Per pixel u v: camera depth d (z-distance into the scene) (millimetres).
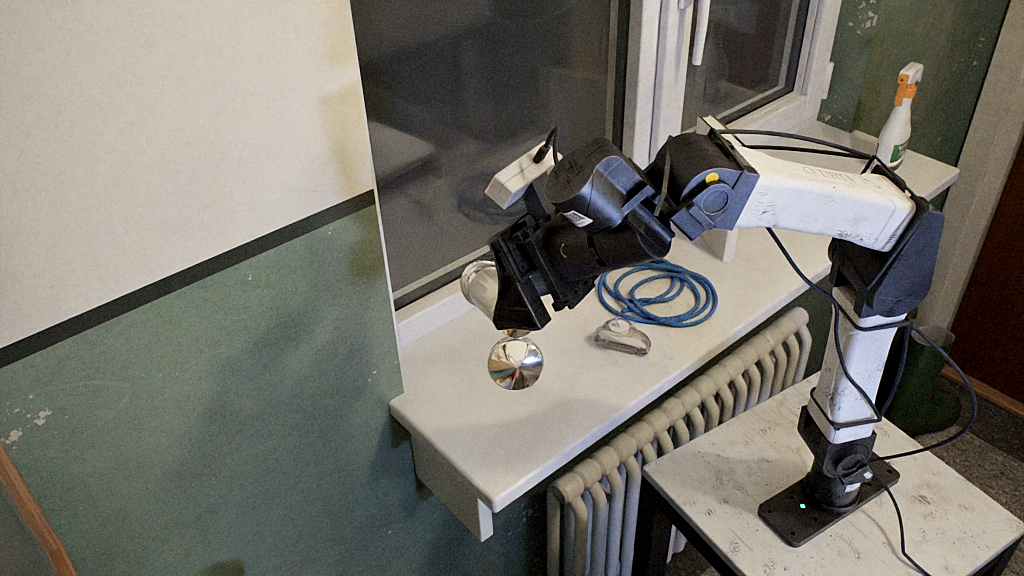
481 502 1192
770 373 1744
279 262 978
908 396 2213
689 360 1272
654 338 1314
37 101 725
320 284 1035
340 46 900
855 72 1763
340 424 1175
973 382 2500
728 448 1151
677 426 1601
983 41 2052
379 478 1289
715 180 696
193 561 1106
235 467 1080
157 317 903
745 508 1071
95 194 797
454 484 1229
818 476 1039
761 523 1051
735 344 1942
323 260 1020
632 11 1344
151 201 838
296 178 941
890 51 1785
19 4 682
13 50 694
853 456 968
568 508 1587
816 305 2171
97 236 817
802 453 1140
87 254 819
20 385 834
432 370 1271
